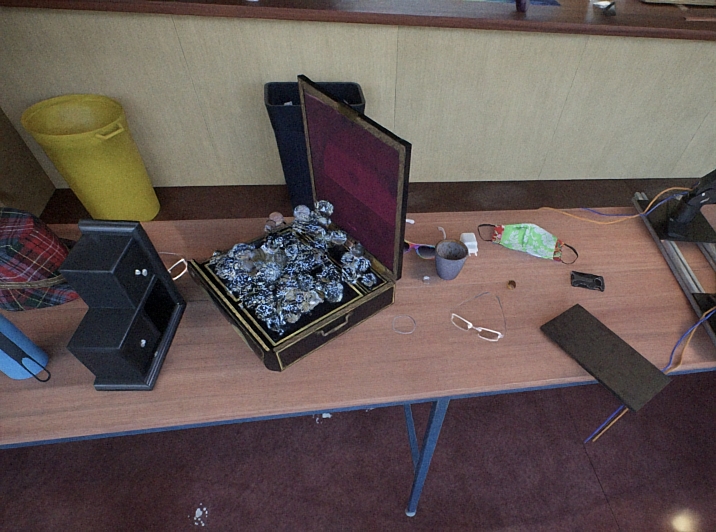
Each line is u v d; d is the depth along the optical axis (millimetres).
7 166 2388
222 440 1863
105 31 2183
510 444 1977
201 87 2463
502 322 1007
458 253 1063
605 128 3126
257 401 823
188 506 1686
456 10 2378
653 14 2699
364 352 917
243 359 878
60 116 2363
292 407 824
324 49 2415
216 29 2256
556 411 2108
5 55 2192
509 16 2399
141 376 809
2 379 803
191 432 1872
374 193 841
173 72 2380
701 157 3491
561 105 2925
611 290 1110
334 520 1704
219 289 879
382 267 972
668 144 3333
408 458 1890
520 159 3216
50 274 907
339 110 782
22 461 1733
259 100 2573
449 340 959
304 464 1831
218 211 2808
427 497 1793
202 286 901
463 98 2773
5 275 855
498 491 1837
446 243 1051
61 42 2188
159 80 2399
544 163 3281
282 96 2407
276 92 2385
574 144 3190
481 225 1212
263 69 2443
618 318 1050
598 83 2845
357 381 871
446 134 2953
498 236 1199
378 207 857
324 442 1900
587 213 1316
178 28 2225
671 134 3264
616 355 953
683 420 2144
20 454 1749
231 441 1864
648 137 3251
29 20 2098
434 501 1786
